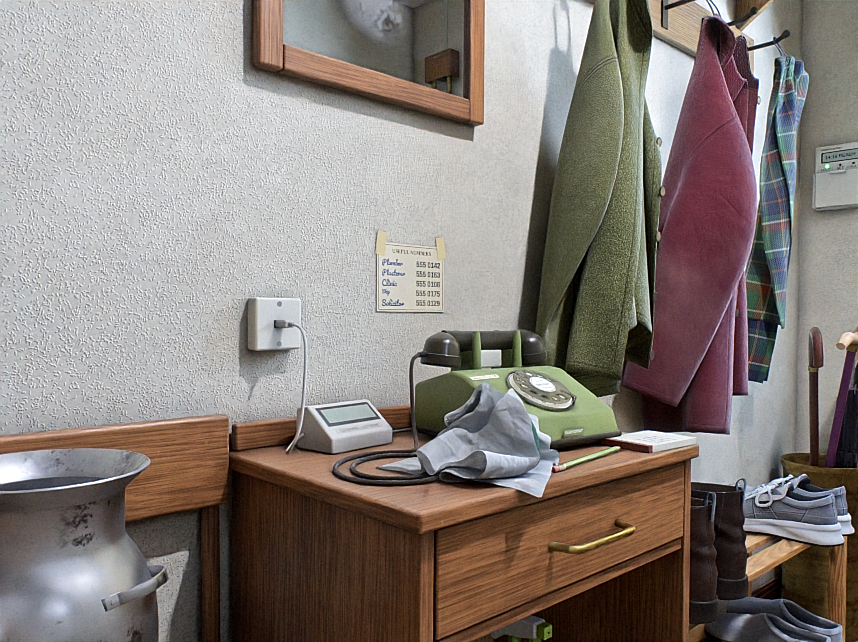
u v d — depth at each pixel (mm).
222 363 899
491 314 1243
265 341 913
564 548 757
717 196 1429
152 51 833
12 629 472
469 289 1204
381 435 942
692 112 1470
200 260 877
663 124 1633
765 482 2061
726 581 1224
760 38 1987
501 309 1261
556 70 1358
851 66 2098
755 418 2006
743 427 1953
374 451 874
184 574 870
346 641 721
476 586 690
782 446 2143
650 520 911
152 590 529
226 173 899
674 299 1430
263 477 817
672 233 1443
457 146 1179
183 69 858
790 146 1730
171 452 819
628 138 1195
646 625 1018
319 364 999
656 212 1240
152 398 839
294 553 792
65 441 742
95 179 792
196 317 875
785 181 1731
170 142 849
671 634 990
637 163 1201
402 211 1099
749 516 1614
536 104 1318
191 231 868
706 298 1426
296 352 973
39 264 755
